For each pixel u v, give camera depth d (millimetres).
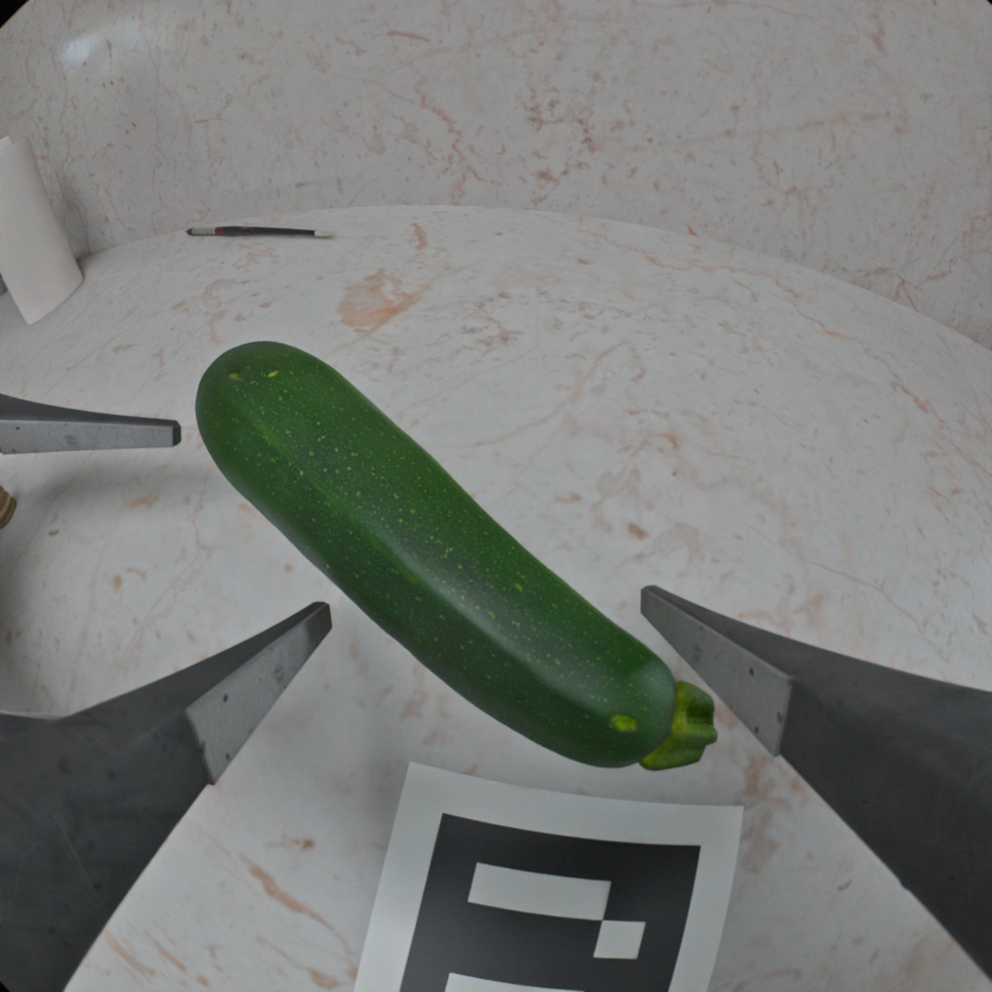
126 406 196
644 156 252
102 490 164
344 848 99
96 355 229
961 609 131
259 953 76
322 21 187
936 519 156
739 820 101
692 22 162
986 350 254
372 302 233
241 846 95
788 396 194
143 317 249
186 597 138
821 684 50
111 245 361
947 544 148
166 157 276
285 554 149
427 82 231
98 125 228
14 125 182
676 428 180
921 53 105
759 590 141
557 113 240
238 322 230
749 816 101
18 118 177
